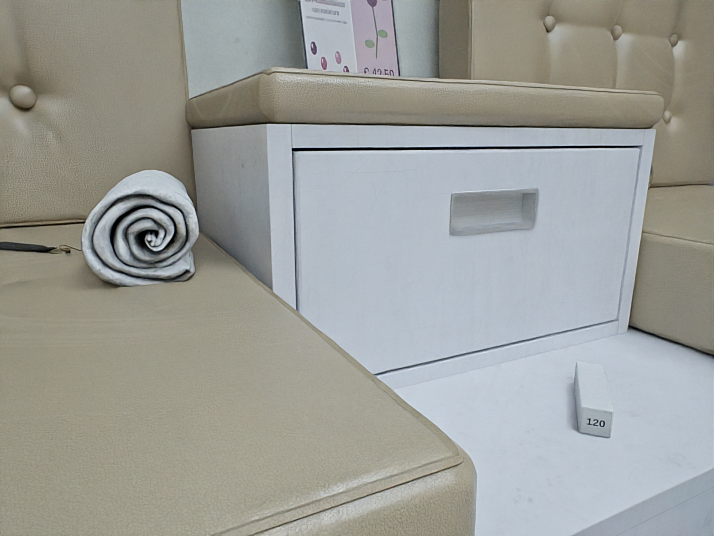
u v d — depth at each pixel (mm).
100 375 230
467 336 526
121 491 157
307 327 301
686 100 1107
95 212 357
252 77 398
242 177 465
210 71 788
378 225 449
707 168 1176
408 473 171
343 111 404
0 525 143
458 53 873
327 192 421
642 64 1026
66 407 202
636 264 625
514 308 548
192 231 383
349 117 412
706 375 530
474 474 185
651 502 352
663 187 1121
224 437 185
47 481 160
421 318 494
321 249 430
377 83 412
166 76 644
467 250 501
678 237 590
